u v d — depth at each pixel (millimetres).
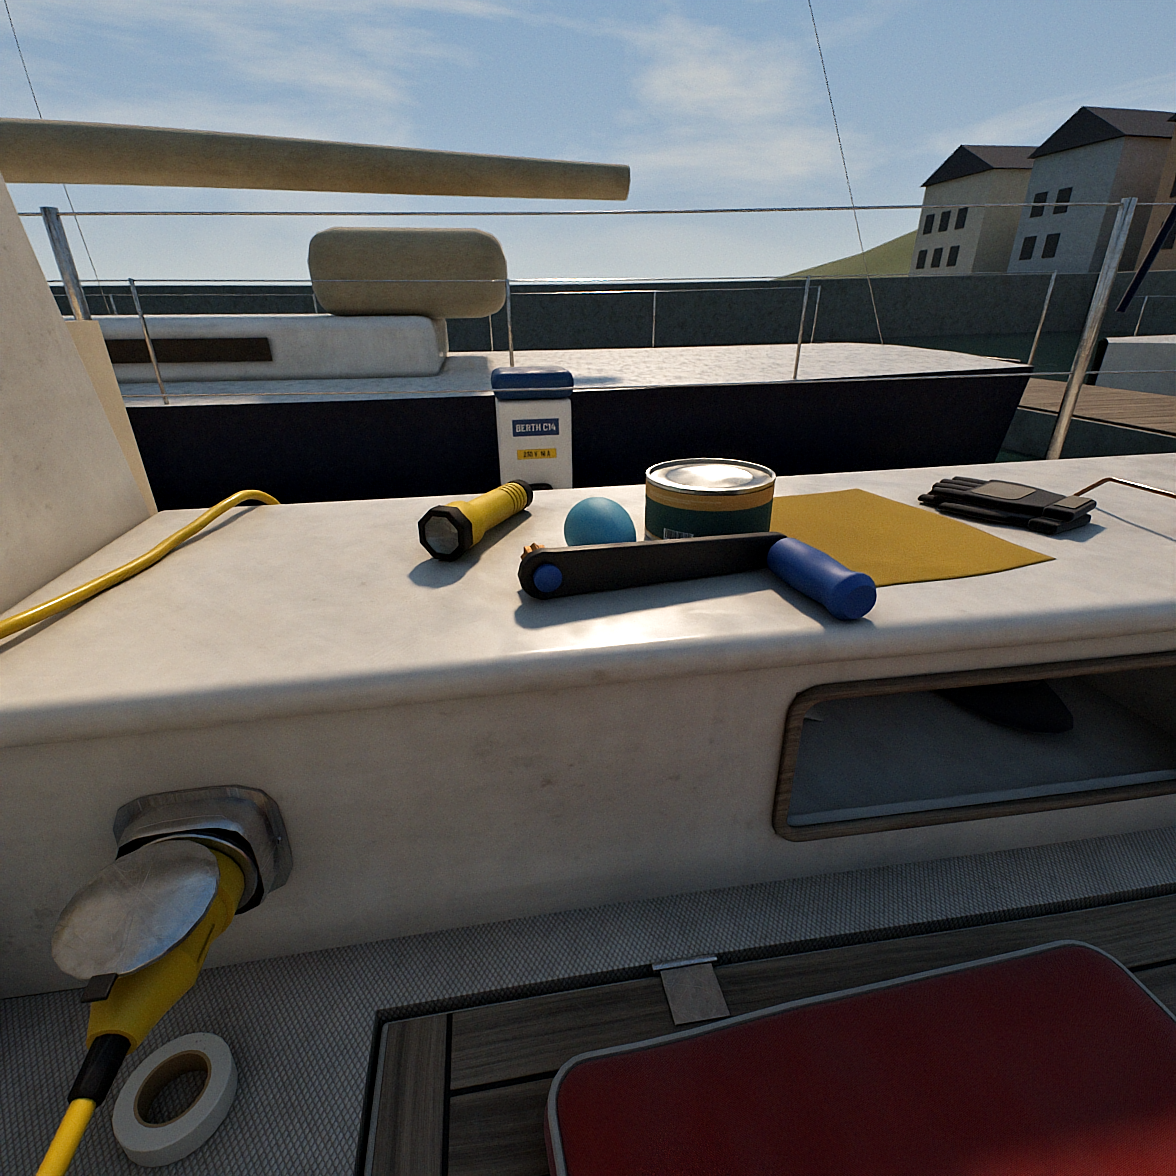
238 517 673
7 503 495
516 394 1758
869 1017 382
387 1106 387
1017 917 509
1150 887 520
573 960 467
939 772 596
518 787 445
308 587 501
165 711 367
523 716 421
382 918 476
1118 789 539
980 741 637
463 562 545
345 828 436
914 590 477
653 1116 335
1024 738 640
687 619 439
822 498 701
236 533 625
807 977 454
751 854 510
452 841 456
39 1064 411
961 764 606
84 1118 281
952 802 534
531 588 462
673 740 449
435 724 413
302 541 601
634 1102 342
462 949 477
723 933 485
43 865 411
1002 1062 355
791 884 524
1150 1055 357
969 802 534
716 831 493
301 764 409
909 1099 340
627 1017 431
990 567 514
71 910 338
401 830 445
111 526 627
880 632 427
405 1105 387
